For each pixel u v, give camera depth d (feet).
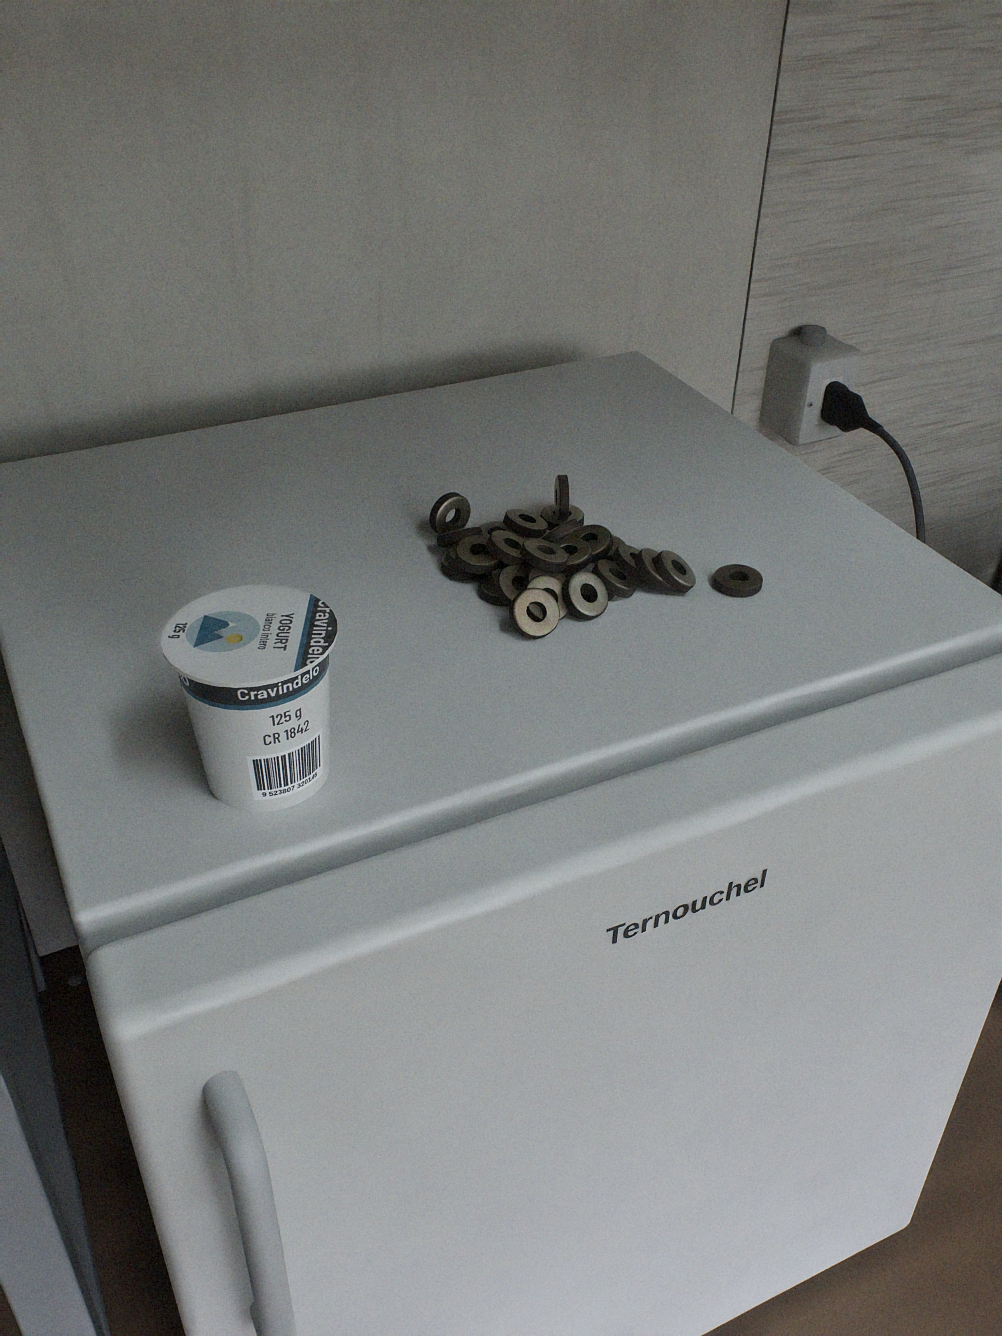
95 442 2.799
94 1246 2.871
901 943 2.076
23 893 3.405
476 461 2.480
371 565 2.149
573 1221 2.094
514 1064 1.751
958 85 3.326
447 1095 1.717
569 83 2.837
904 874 1.952
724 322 3.407
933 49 3.229
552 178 2.945
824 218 3.367
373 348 2.977
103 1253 2.857
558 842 1.605
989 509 4.383
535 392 2.761
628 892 1.647
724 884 1.740
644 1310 2.432
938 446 4.080
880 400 3.843
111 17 2.366
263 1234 1.473
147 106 2.475
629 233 3.120
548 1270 2.151
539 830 1.623
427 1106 1.710
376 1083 1.627
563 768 1.728
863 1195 2.620
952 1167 3.061
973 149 3.467
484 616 2.023
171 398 2.821
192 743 1.749
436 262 2.929
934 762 1.810
